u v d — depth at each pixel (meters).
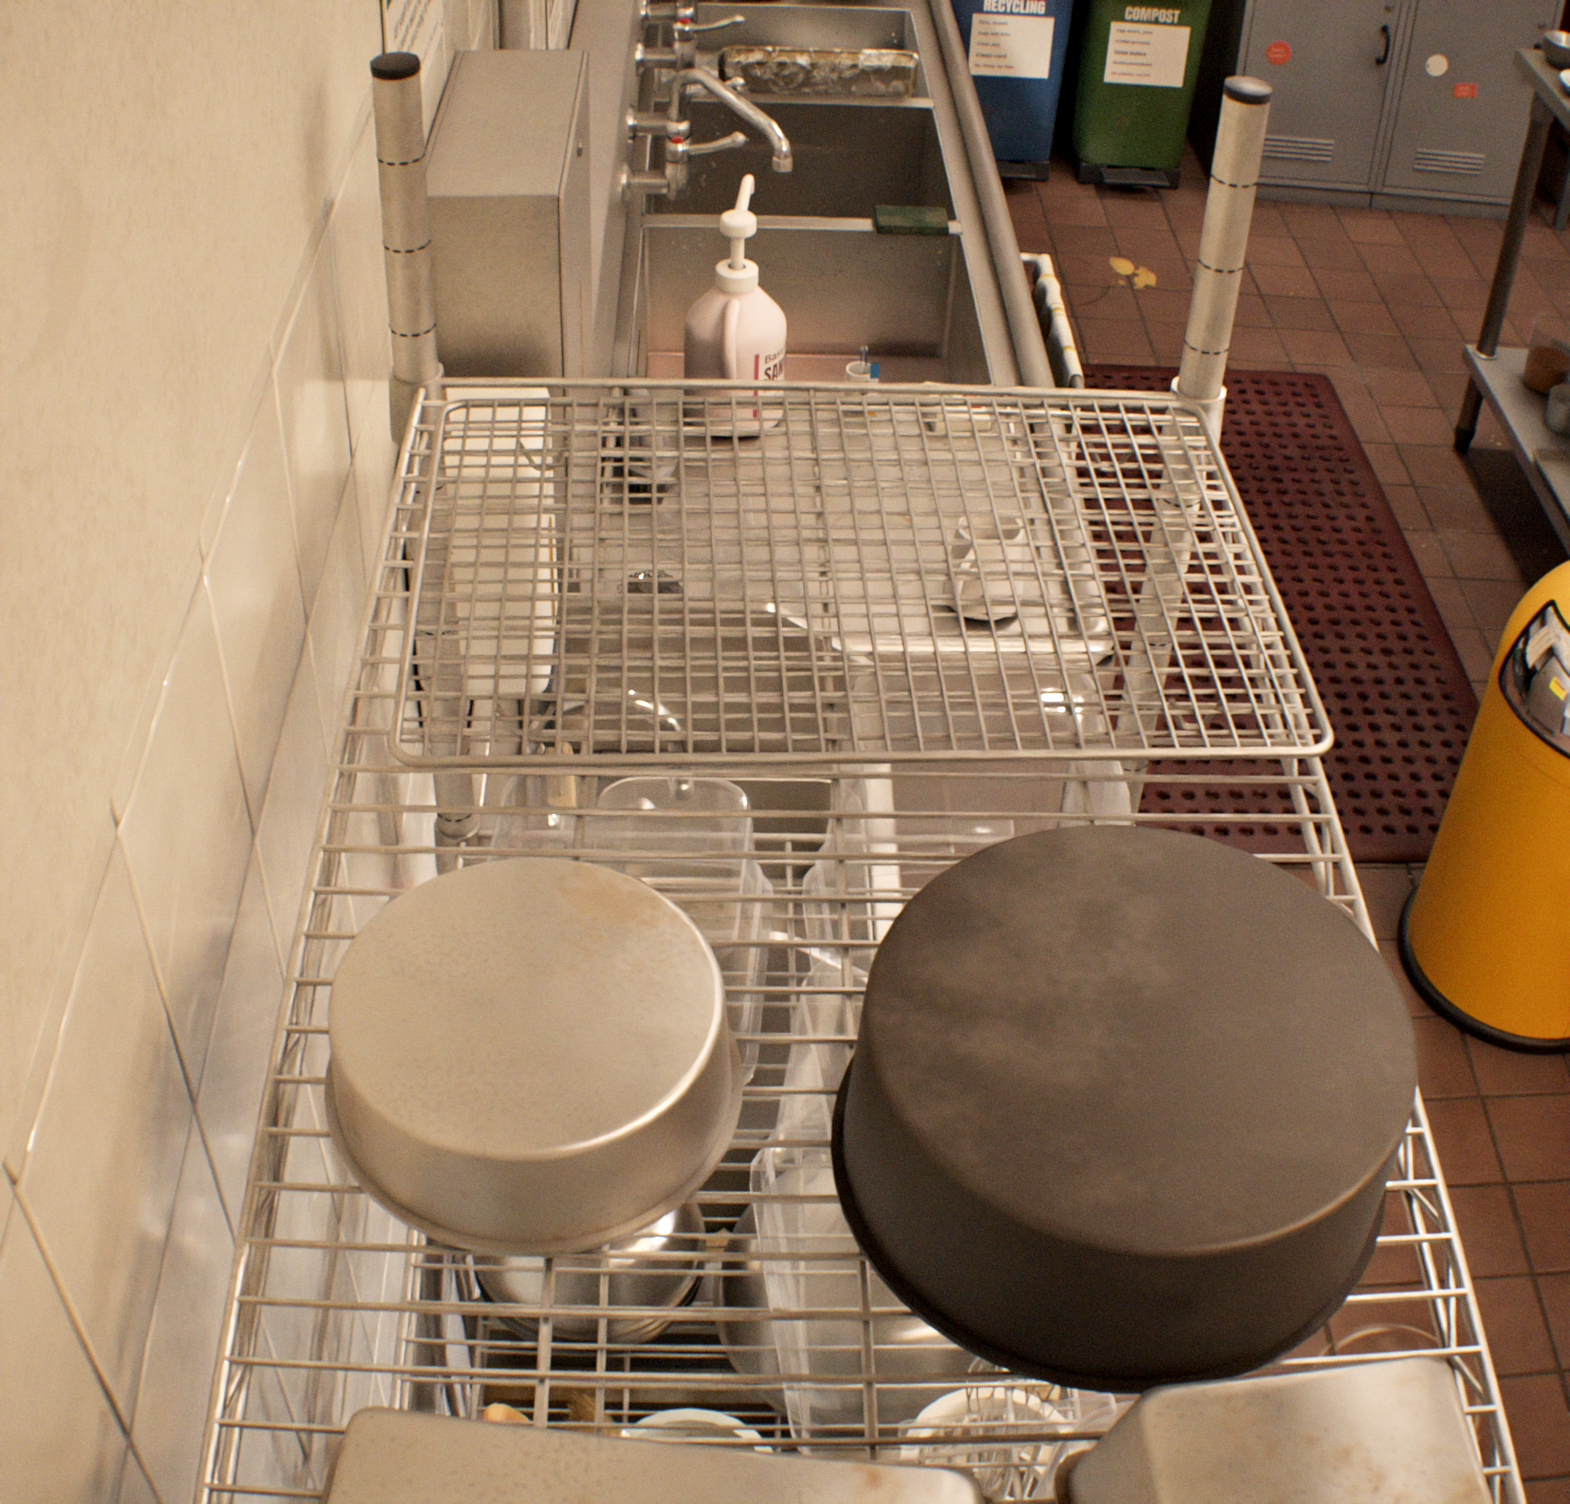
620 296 2.659
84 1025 0.630
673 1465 0.540
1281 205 4.921
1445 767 3.275
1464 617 3.619
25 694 0.571
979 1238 0.597
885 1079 0.618
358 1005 0.665
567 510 0.936
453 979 0.675
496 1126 0.629
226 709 0.834
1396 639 3.536
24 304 0.555
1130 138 4.847
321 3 0.965
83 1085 0.628
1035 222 4.765
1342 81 4.697
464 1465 0.536
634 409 2.293
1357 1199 0.590
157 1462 0.694
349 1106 0.654
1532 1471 2.284
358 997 0.667
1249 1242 0.573
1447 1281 0.662
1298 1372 0.545
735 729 1.960
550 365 1.389
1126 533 3.751
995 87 4.751
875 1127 0.629
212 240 0.777
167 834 0.739
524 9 1.727
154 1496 0.694
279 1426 0.595
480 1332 1.373
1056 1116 0.607
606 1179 0.639
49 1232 0.586
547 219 1.312
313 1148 1.025
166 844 0.737
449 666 1.188
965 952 0.659
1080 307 4.445
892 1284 0.641
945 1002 0.642
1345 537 3.774
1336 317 4.477
